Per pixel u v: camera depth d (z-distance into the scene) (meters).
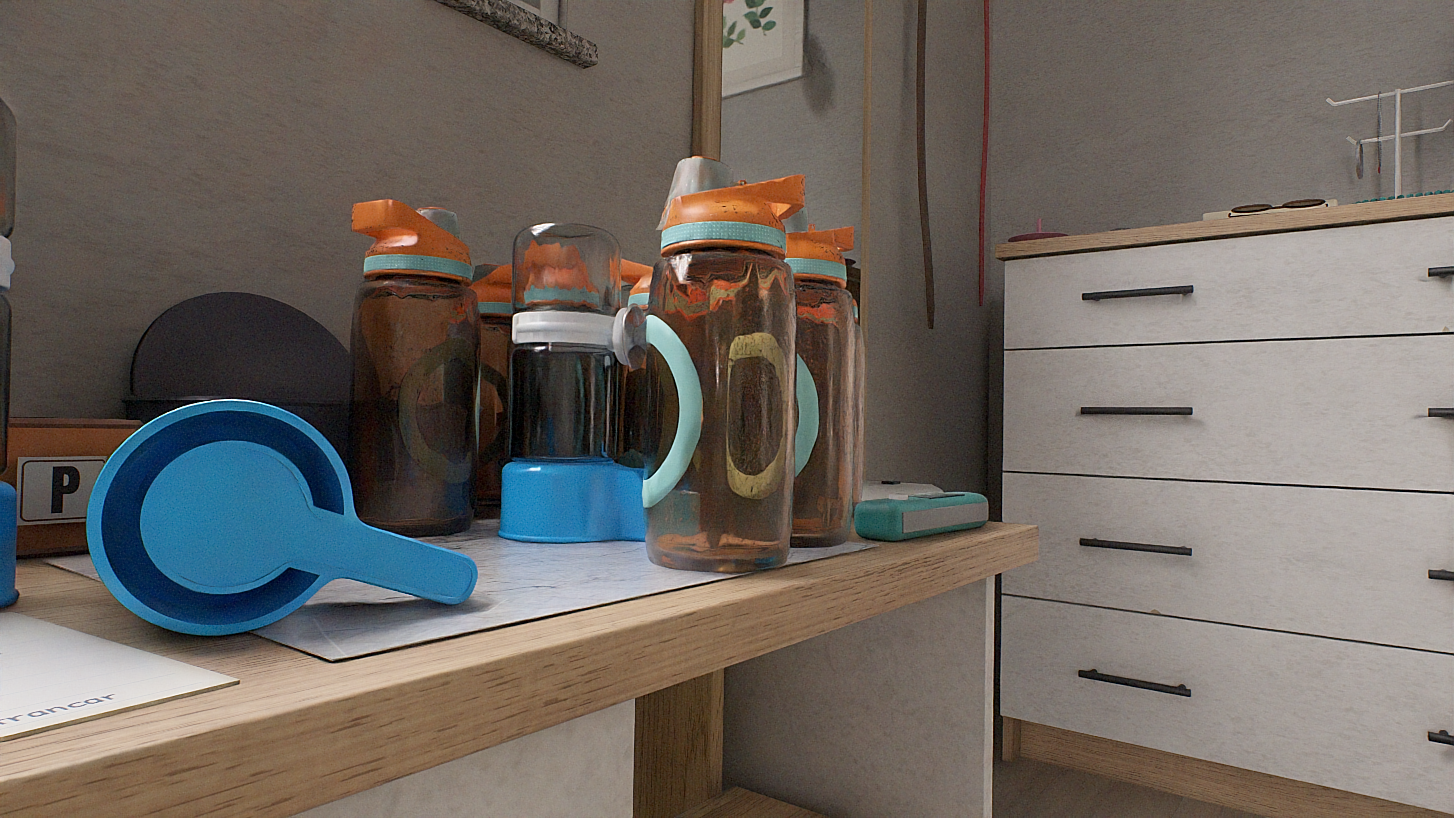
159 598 0.317
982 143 1.970
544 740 0.306
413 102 0.827
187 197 0.672
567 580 0.405
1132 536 1.394
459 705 0.264
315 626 0.307
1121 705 1.396
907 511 0.579
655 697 0.818
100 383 0.627
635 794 0.829
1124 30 1.847
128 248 0.641
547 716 0.292
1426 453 1.175
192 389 0.640
